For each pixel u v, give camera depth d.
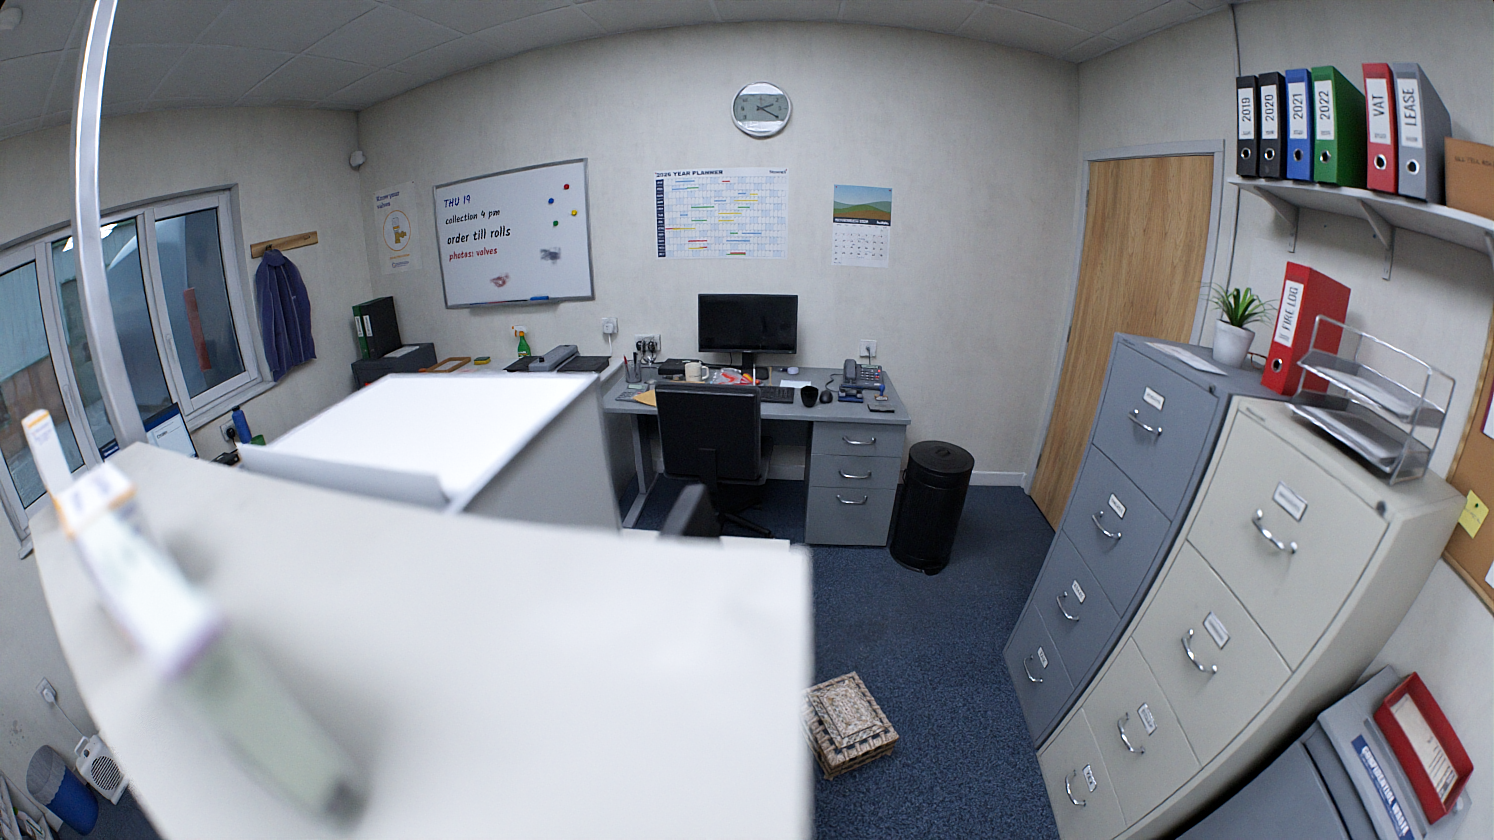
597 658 0.212
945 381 2.573
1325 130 0.393
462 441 0.567
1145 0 0.886
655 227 2.364
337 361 2.387
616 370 2.538
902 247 2.292
